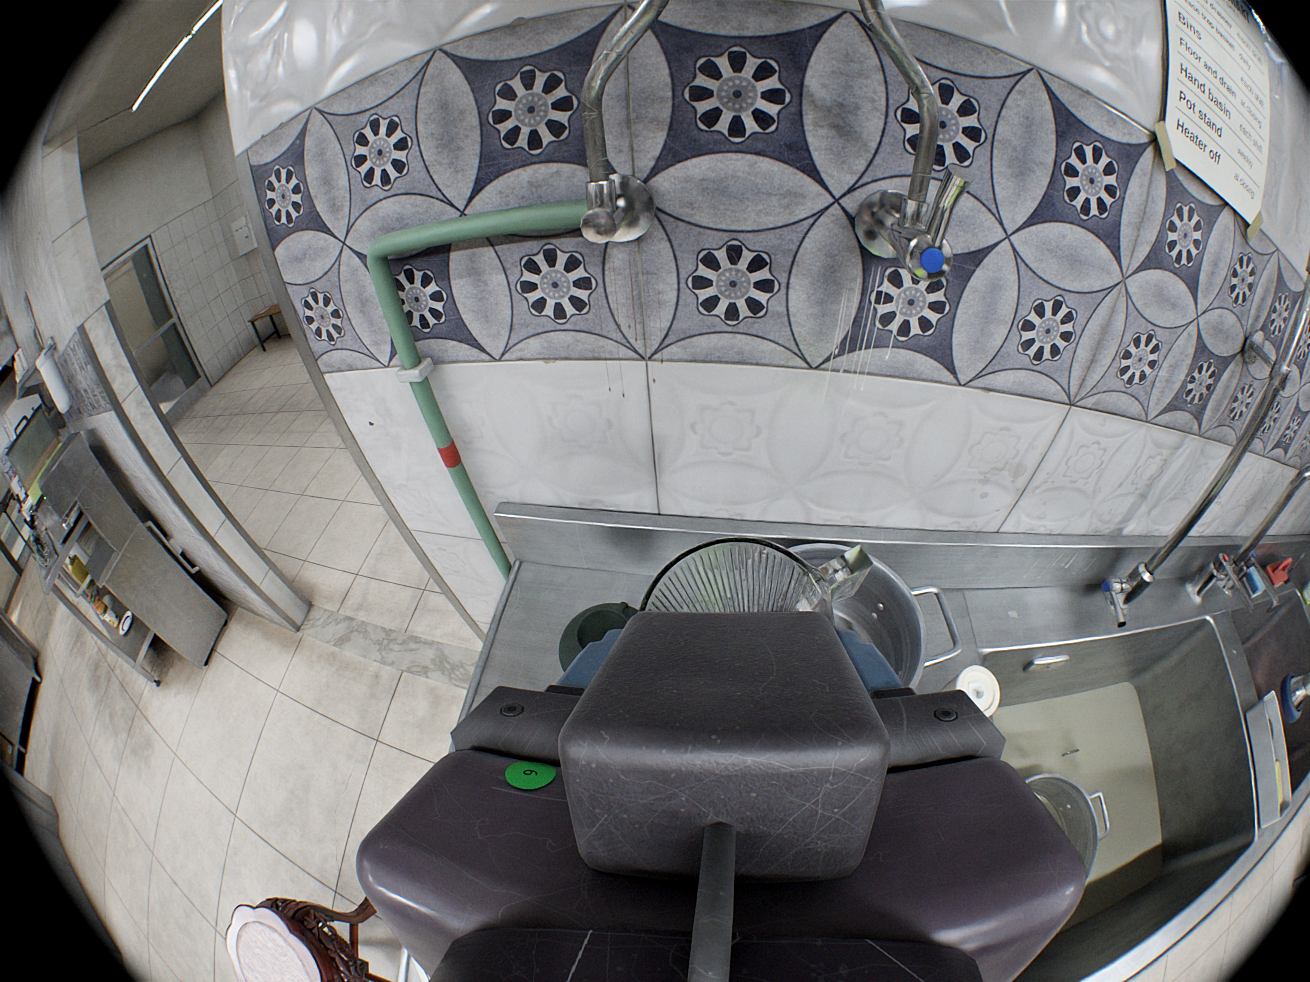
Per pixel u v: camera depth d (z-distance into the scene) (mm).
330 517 1862
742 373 397
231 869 605
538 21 195
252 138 218
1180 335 260
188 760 844
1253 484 343
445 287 357
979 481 449
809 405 412
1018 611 514
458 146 265
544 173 284
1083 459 400
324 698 1217
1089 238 240
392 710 1229
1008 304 305
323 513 1881
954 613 525
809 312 347
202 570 1268
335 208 293
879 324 344
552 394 436
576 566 598
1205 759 314
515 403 448
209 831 671
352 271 343
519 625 537
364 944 615
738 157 267
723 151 265
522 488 541
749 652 53
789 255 316
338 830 884
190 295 2670
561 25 198
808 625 60
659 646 55
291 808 886
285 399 2781
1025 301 299
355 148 254
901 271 308
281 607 1317
